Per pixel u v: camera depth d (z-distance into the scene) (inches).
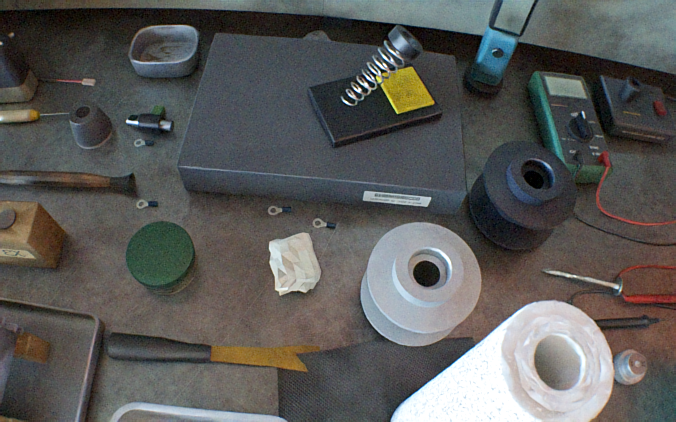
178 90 23.92
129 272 19.45
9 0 24.45
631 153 23.54
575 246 20.86
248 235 20.46
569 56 26.62
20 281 18.97
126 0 24.63
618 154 23.45
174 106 23.44
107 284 19.16
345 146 20.32
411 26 26.81
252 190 20.82
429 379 18.00
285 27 26.28
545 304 9.05
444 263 17.03
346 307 19.23
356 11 24.62
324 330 18.77
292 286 18.61
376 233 20.75
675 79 26.61
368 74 19.88
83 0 24.60
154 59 24.73
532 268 20.29
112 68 24.54
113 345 17.00
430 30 26.74
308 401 17.47
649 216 21.80
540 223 18.20
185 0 24.60
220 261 19.88
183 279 18.41
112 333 17.32
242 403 17.35
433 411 12.07
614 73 26.30
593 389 8.22
